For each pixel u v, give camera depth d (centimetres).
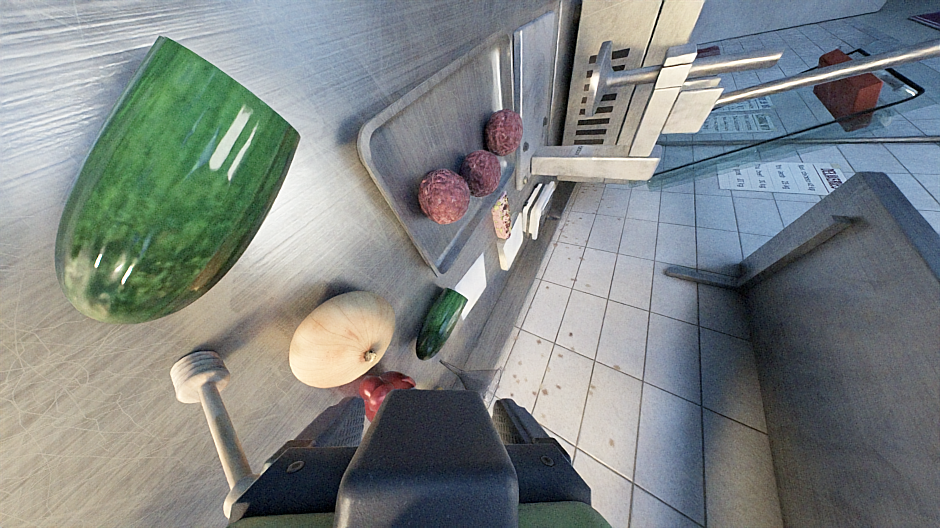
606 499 38.5
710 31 175.7
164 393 12.3
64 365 9.5
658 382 47.1
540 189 65.7
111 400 10.8
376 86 17.5
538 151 51.1
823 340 35.3
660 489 37.8
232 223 9.4
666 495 37.2
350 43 15.2
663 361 49.3
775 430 37.8
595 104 37.2
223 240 9.4
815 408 33.5
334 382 16.5
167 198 7.7
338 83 15.2
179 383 11.4
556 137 72.9
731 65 29.0
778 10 155.9
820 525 29.0
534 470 6.3
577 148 47.6
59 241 7.3
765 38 156.6
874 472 26.1
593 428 44.9
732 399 42.7
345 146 16.8
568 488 5.8
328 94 14.9
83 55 8.1
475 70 26.9
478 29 25.8
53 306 8.9
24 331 8.6
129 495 12.3
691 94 31.5
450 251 33.0
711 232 67.3
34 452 9.5
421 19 19.2
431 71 21.7
